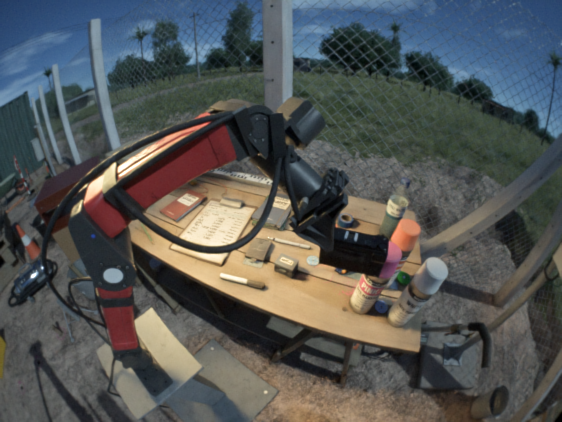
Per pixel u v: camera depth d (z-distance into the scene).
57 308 1.086
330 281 0.614
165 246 0.725
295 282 0.612
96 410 0.577
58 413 0.400
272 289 0.594
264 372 0.979
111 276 0.211
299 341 0.664
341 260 0.370
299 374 0.963
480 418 0.365
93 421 0.501
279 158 0.268
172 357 0.414
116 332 0.277
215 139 0.228
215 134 0.224
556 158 0.393
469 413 0.461
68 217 1.378
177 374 0.380
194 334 1.154
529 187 0.584
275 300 0.565
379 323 0.483
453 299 1.195
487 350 0.290
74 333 0.970
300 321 0.511
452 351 0.828
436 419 0.544
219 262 0.662
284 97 1.009
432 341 0.943
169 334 0.465
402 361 0.907
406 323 0.468
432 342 0.938
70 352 0.836
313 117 0.299
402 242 0.459
